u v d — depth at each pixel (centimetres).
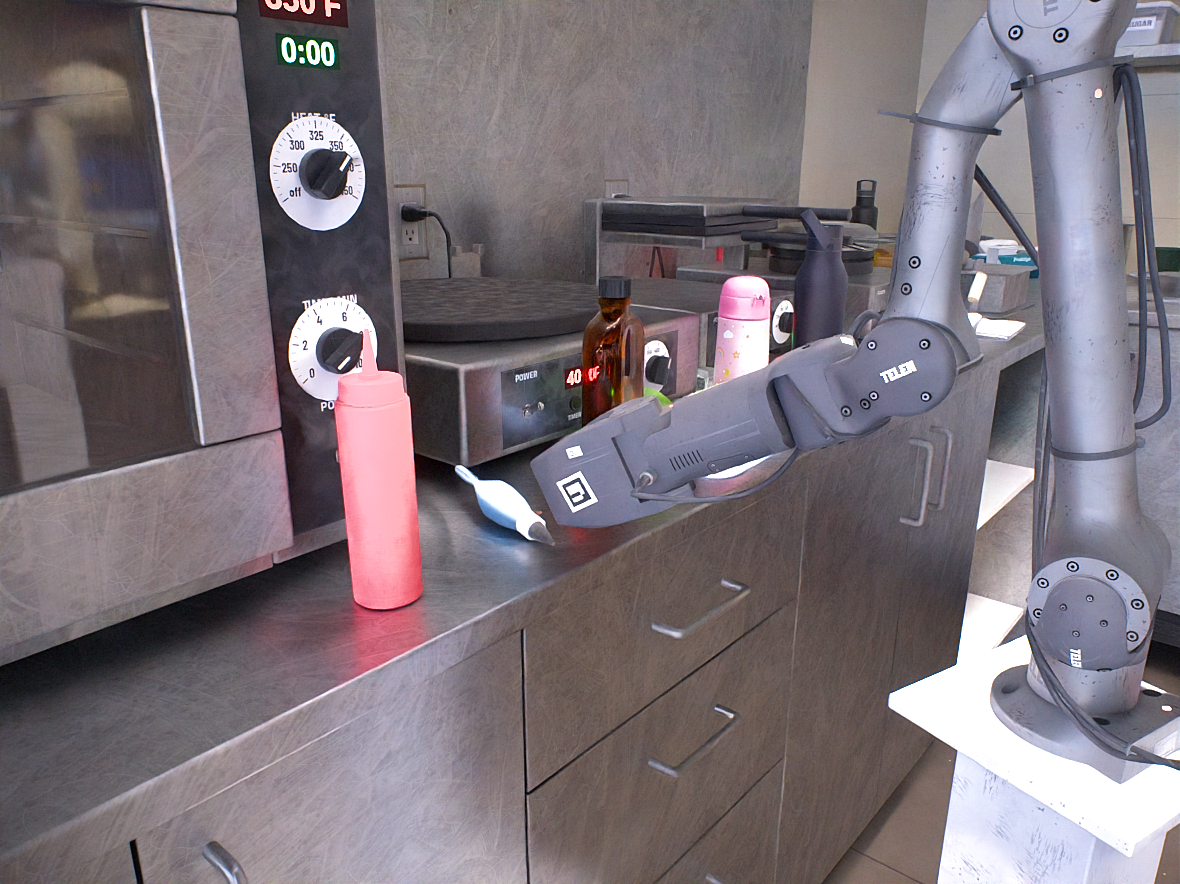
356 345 67.8
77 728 52.8
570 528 81.4
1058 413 55.0
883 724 152.9
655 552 82.0
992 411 165.3
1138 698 58.3
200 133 54.3
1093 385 53.1
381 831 65.7
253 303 59.1
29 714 54.1
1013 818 60.1
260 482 62.1
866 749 148.6
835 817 143.5
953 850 65.0
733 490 91.1
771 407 65.1
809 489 110.8
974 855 63.5
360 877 65.1
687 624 94.3
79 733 52.3
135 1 50.3
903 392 58.5
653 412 69.4
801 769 127.8
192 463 58.1
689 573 92.5
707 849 109.2
